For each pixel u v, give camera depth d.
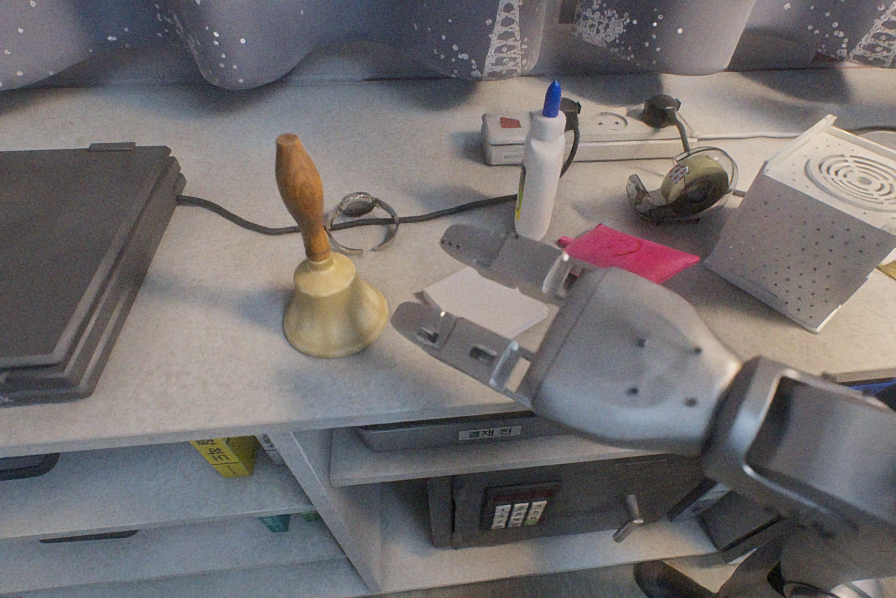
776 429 0.194
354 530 0.582
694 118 0.618
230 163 0.525
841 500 0.172
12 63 0.485
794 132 0.590
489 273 0.275
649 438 0.207
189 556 0.655
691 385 0.206
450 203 0.489
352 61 0.657
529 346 0.374
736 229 0.400
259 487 0.514
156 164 0.439
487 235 0.282
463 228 0.292
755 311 0.404
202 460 0.532
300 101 0.620
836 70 0.726
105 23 0.545
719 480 0.206
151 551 0.658
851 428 0.178
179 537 0.671
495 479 0.595
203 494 0.508
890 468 0.170
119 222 0.383
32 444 0.314
